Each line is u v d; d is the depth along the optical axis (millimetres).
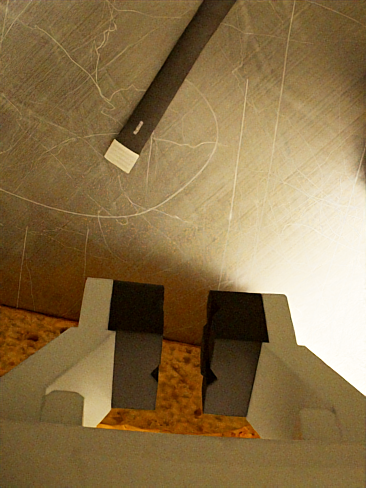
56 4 281
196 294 319
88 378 117
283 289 315
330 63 282
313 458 90
